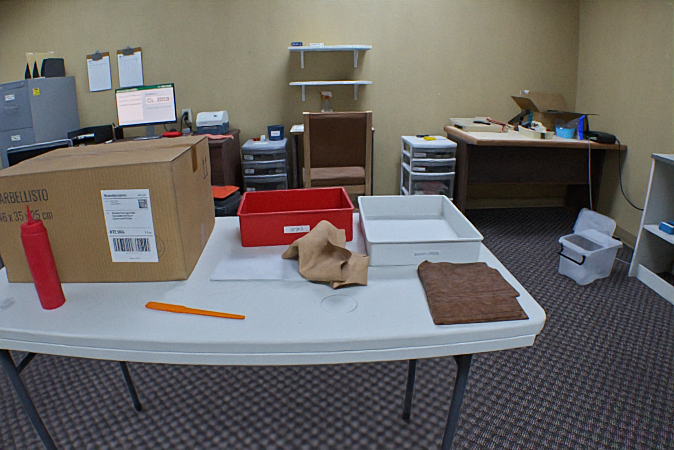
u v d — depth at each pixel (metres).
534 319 0.634
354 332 0.634
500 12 2.968
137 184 0.726
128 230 0.754
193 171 0.882
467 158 2.837
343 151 2.544
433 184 3.051
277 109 3.204
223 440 1.245
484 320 0.638
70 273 0.774
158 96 2.922
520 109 3.248
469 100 3.217
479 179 2.988
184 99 3.145
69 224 0.739
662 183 1.962
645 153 2.389
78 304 0.703
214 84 3.117
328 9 2.951
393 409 1.380
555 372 1.474
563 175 2.995
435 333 0.623
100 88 3.065
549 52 3.079
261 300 0.733
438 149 3.192
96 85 3.053
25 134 2.515
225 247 0.967
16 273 0.763
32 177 0.699
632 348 1.531
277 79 3.124
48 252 0.661
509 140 2.559
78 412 1.298
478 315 0.646
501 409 1.325
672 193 1.986
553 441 1.141
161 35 2.960
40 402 1.317
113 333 0.621
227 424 1.317
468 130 2.901
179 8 2.895
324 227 0.865
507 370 1.527
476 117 3.214
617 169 2.730
